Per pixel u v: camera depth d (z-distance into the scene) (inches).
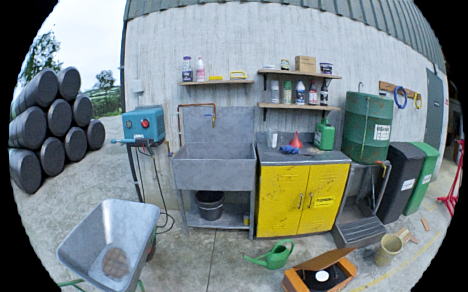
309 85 65.68
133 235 43.39
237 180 57.44
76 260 25.91
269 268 51.01
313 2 54.22
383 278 33.51
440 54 46.93
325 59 62.11
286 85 60.18
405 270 30.27
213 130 70.71
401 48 55.47
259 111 69.36
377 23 52.53
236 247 62.36
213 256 57.79
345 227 58.80
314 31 58.76
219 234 69.28
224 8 57.23
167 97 68.30
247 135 71.01
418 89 61.04
